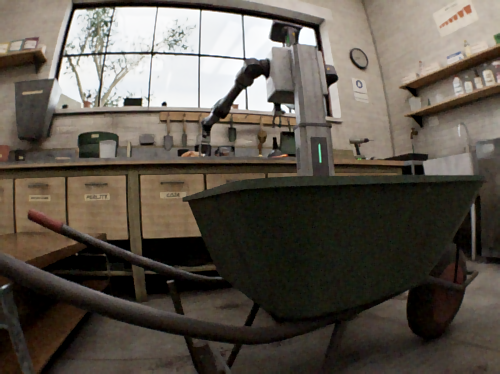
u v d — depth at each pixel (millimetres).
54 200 1527
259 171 2005
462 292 919
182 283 2170
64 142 2189
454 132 2532
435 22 2493
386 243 478
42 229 1481
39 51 1926
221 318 1422
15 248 748
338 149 3119
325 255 435
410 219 485
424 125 2925
